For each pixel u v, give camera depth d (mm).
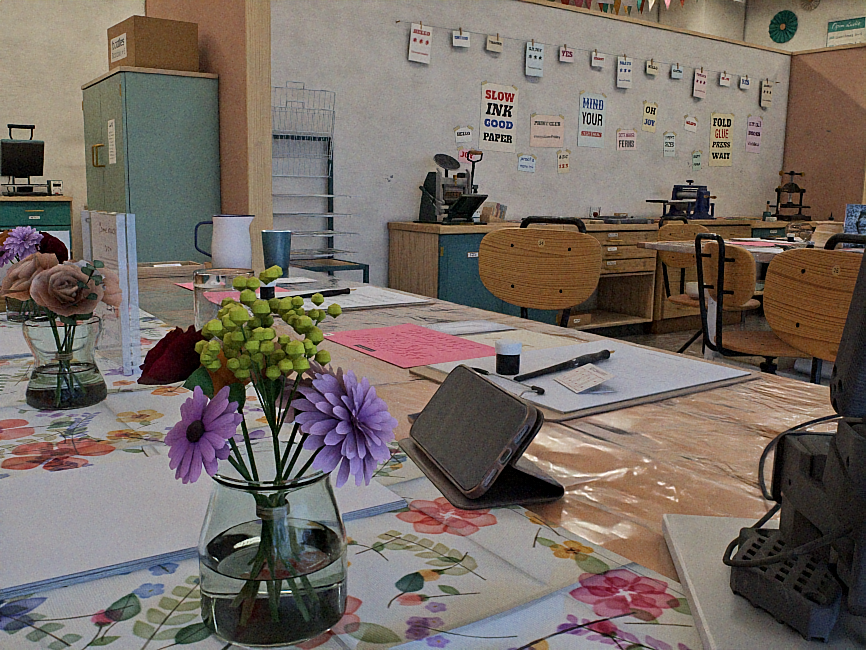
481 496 540
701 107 6184
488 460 533
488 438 550
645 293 5434
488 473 524
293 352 328
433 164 4865
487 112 5030
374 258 4731
